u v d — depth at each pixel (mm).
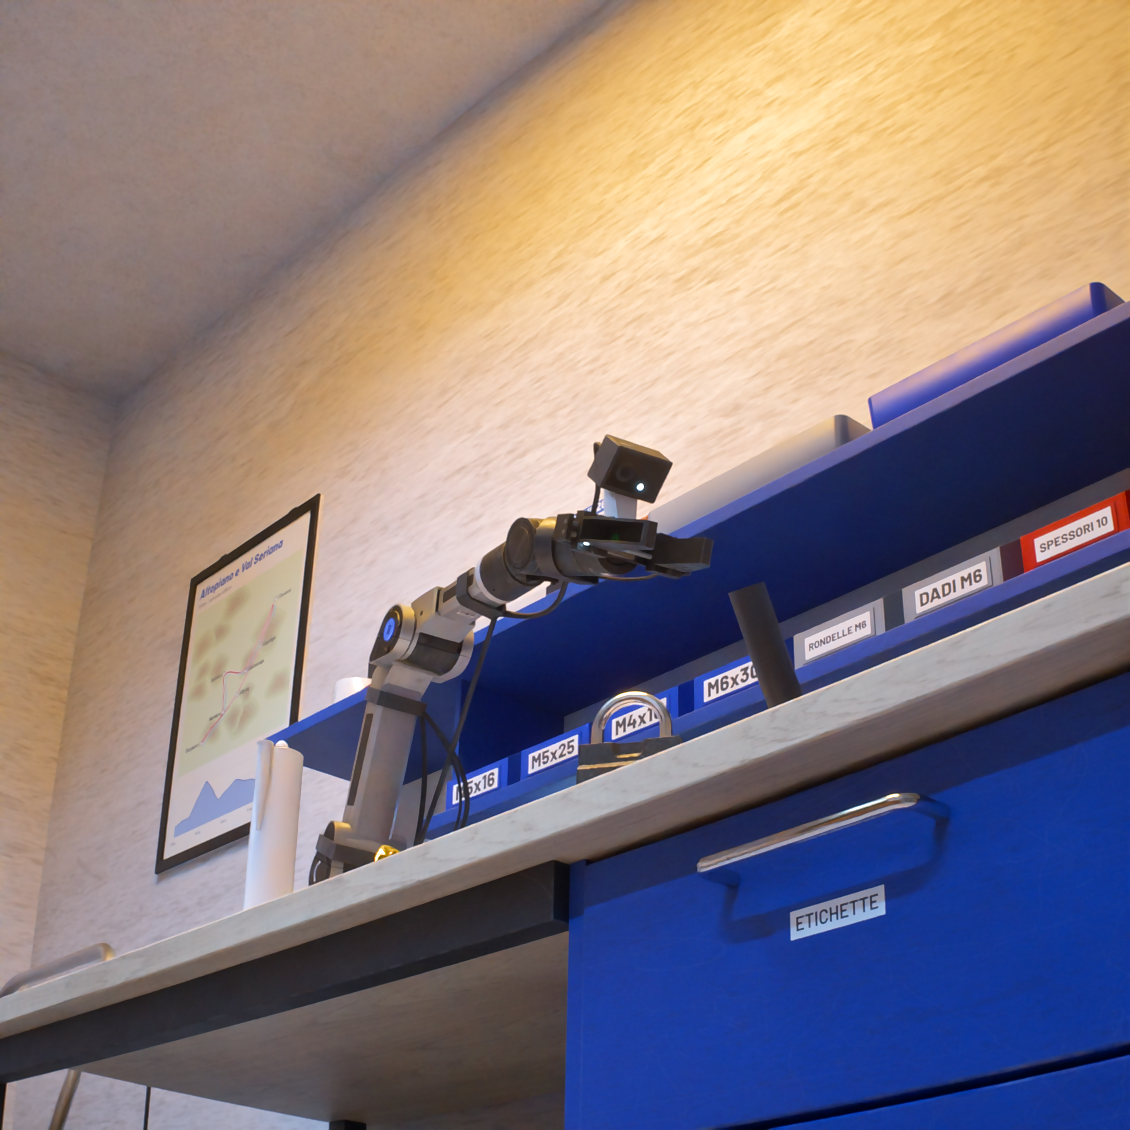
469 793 1921
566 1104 1240
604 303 2691
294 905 1519
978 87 2192
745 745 1156
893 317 2176
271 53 3150
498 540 2691
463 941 1375
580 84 2990
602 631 2124
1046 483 1796
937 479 1796
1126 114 1971
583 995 1262
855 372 2197
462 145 3252
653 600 2050
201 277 3769
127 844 3342
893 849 1087
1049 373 1618
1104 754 987
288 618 3113
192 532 3585
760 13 2639
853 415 2174
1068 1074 928
